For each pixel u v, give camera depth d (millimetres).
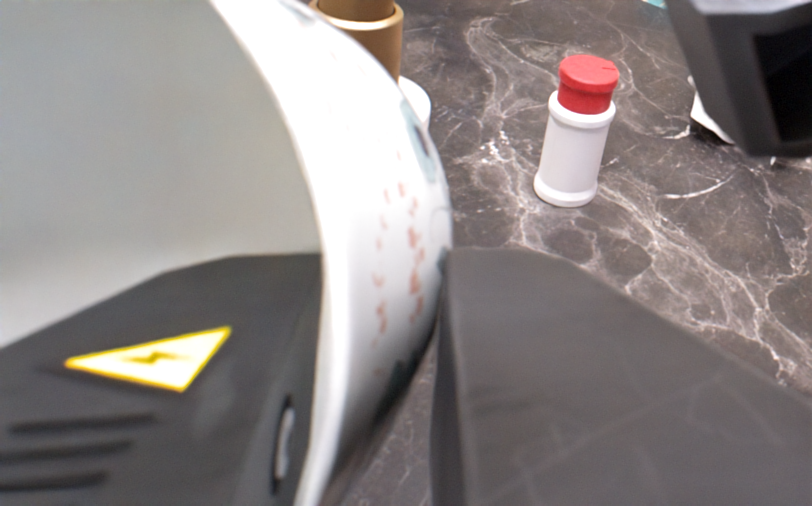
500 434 55
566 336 73
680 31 82
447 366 74
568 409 59
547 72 631
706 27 73
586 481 50
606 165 533
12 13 96
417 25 642
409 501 292
